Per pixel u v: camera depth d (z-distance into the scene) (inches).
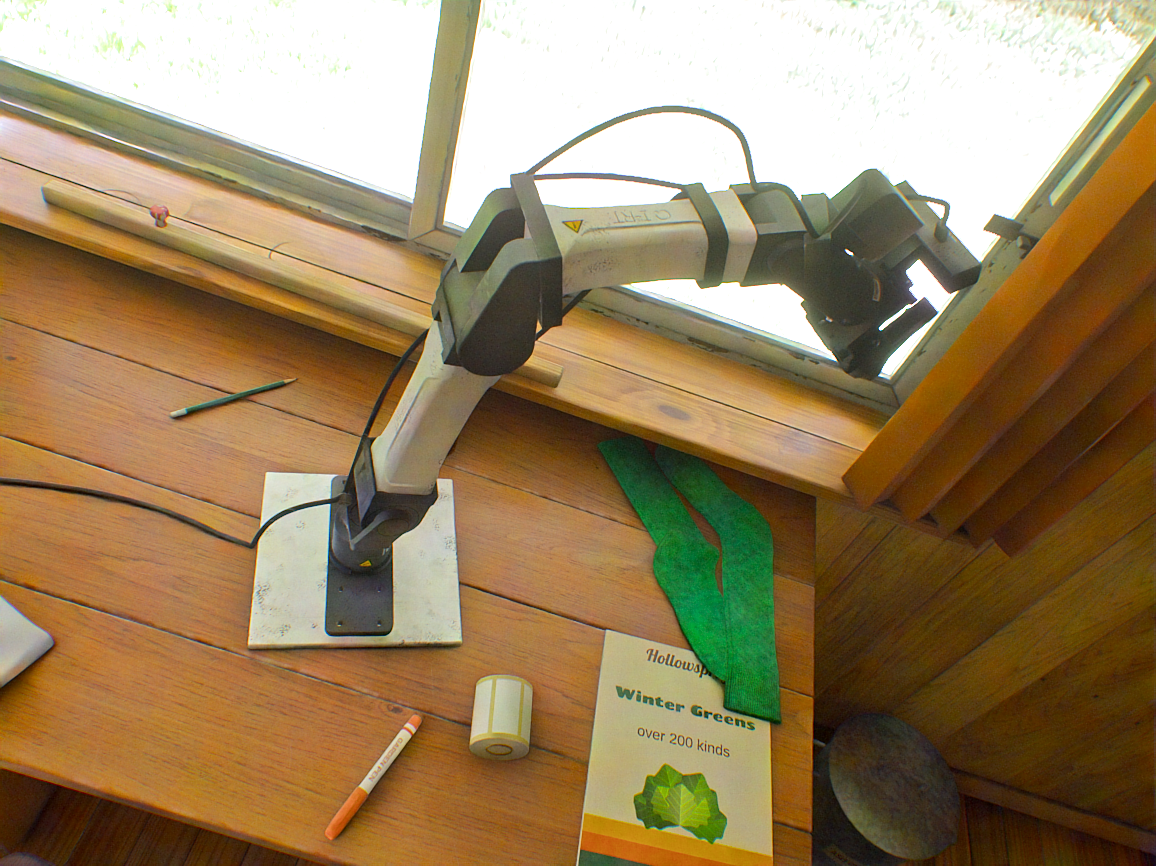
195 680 33.17
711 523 44.45
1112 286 33.03
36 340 41.23
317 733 33.08
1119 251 32.39
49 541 35.16
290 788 31.61
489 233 26.63
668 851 33.45
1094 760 64.45
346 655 35.32
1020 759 66.50
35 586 33.89
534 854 32.32
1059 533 48.07
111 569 35.09
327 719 33.51
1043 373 36.25
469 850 31.83
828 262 27.74
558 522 42.30
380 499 32.79
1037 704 60.64
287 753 32.35
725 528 44.36
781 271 28.16
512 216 26.34
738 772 36.25
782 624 41.86
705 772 35.87
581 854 32.56
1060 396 37.37
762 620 41.32
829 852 61.13
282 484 39.22
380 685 34.89
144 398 40.71
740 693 38.18
